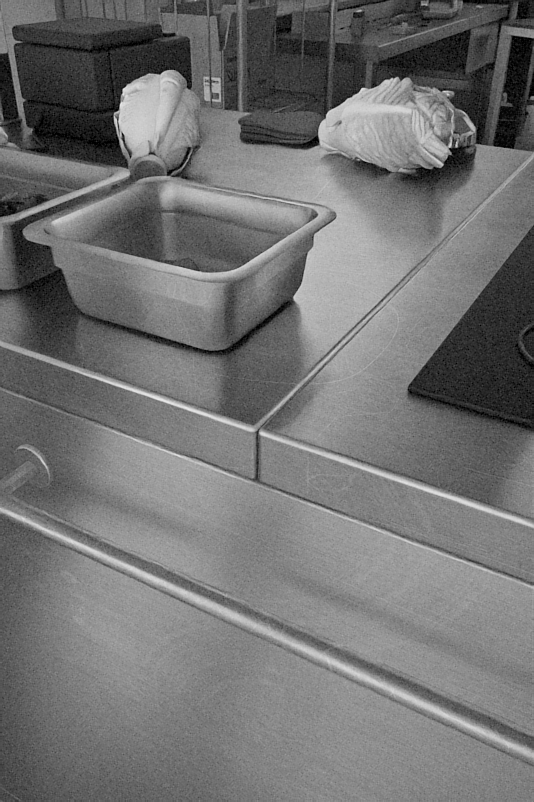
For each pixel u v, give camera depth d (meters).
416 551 0.405
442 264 0.625
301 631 0.417
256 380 0.466
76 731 0.756
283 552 0.461
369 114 0.806
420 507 0.389
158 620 0.573
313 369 0.479
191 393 0.452
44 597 0.650
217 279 0.436
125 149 0.757
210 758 0.639
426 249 0.653
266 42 2.001
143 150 0.728
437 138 0.803
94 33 0.874
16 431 0.546
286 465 0.423
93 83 0.892
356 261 0.629
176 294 0.466
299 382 0.465
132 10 2.149
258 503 0.451
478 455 0.403
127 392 0.462
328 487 0.415
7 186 0.686
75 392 0.489
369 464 0.396
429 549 0.400
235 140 0.966
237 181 0.816
